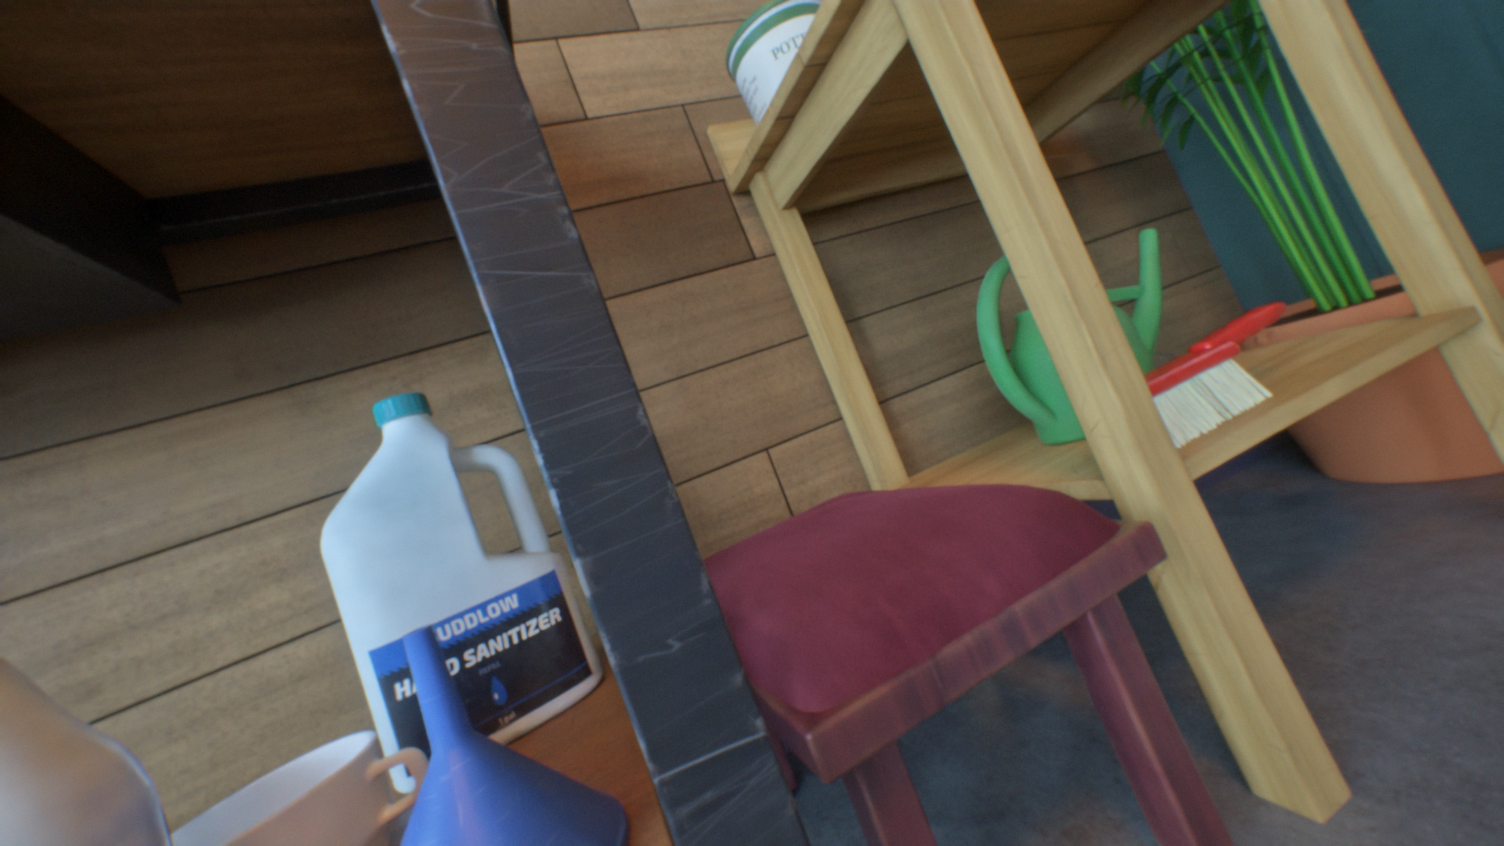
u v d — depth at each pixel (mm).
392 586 401
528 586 441
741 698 158
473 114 167
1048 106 898
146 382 597
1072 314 432
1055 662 675
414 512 418
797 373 821
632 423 164
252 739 567
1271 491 912
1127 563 376
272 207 603
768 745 157
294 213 617
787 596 381
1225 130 898
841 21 545
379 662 392
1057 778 508
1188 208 1158
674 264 798
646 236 794
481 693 408
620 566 155
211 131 525
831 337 776
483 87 170
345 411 644
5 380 568
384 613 397
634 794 283
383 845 315
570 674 440
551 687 430
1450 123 865
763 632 377
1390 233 618
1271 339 837
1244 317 563
